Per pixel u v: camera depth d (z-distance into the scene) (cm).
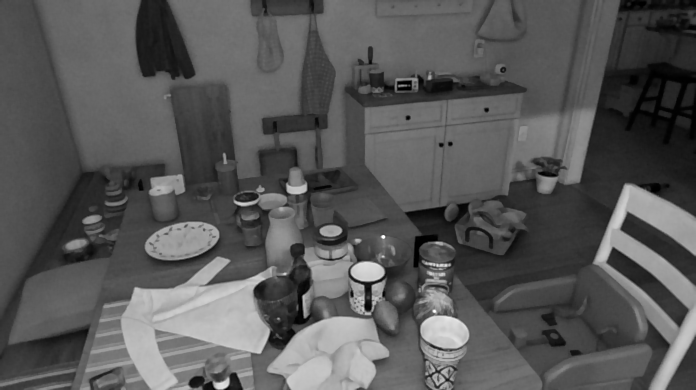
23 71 205.7
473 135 287.5
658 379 122.0
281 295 104.2
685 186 346.5
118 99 258.8
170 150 278.2
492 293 238.1
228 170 166.1
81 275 160.0
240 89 274.4
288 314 98.2
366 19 277.2
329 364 88.5
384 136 270.5
